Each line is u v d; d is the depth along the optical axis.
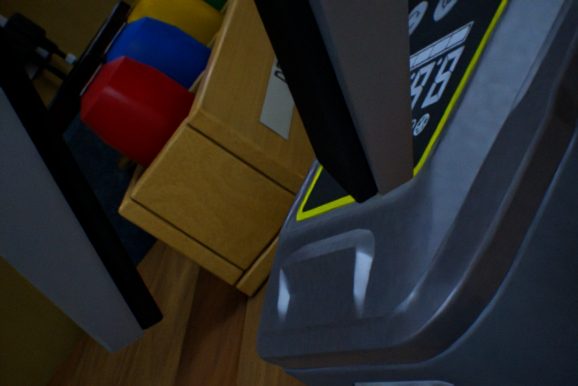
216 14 0.524
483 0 0.229
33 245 0.088
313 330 0.233
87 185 0.090
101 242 0.093
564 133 0.197
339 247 0.223
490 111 0.204
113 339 0.098
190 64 0.477
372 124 0.097
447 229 0.198
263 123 0.442
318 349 0.230
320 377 0.248
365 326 0.211
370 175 0.101
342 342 0.219
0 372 0.838
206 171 0.432
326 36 0.091
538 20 0.209
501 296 0.191
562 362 0.195
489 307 0.191
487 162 0.200
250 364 0.407
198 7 0.518
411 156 0.101
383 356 0.208
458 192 0.200
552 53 0.204
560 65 0.201
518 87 0.204
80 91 0.789
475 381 0.199
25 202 0.086
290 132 0.452
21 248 0.088
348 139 0.098
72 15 1.414
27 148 0.083
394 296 0.201
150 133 0.438
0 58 0.082
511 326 0.192
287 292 0.248
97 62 0.780
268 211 0.437
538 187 0.195
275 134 0.442
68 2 1.437
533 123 0.197
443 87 0.222
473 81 0.208
